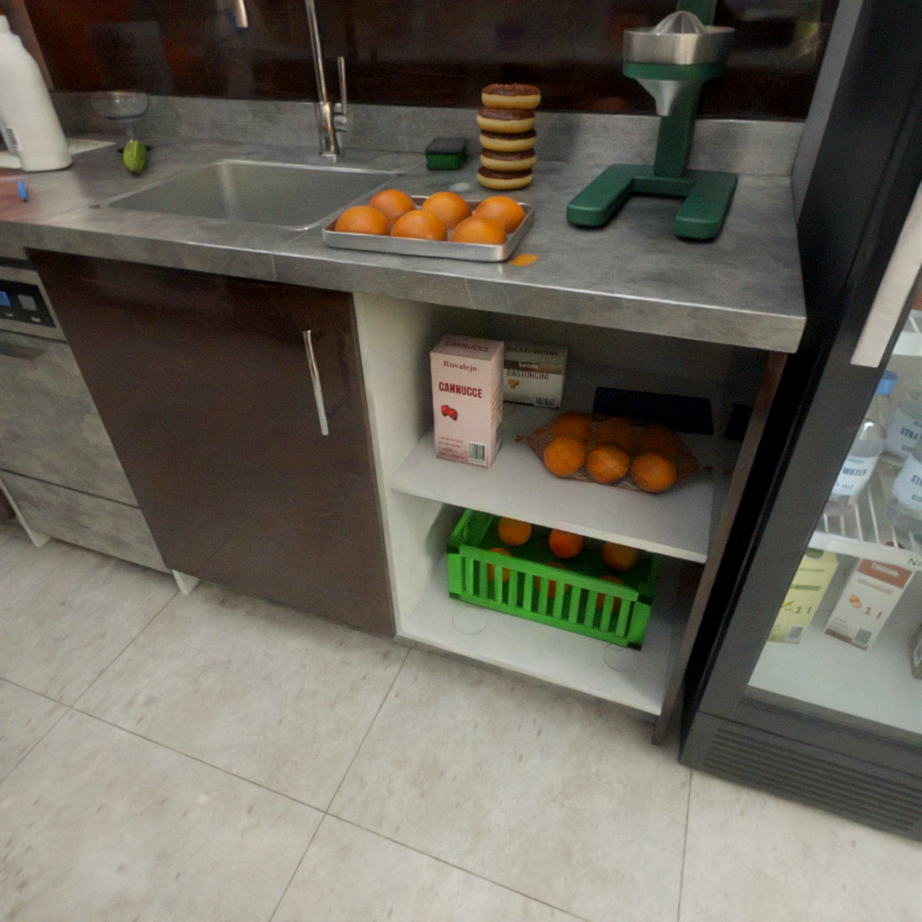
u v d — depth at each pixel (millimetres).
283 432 1049
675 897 1020
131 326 1032
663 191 963
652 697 1170
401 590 1248
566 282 721
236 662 1387
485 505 1030
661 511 1005
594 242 824
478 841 1092
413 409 1118
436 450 1114
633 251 795
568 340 1377
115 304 1015
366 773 1189
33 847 1099
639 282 717
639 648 1232
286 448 1070
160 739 1250
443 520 1414
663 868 1053
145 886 1048
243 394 1030
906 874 1039
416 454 1137
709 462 1101
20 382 1268
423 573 1356
